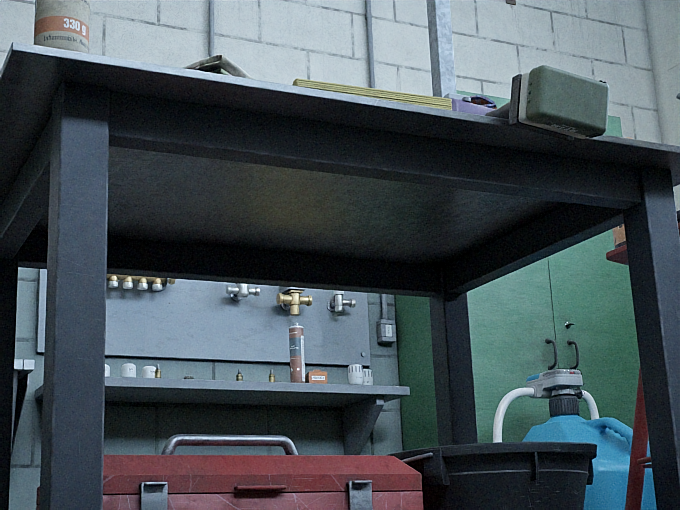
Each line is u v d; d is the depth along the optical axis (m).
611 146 1.661
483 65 4.714
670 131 5.002
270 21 4.307
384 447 4.035
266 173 1.712
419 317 4.024
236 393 3.595
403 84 4.505
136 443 3.647
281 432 3.877
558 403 3.476
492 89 4.700
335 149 1.515
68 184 1.327
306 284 2.151
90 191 1.337
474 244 2.148
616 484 3.087
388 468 1.571
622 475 3.102
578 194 1.684
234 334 3.876
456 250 2.184
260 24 4.284
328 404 3.930
